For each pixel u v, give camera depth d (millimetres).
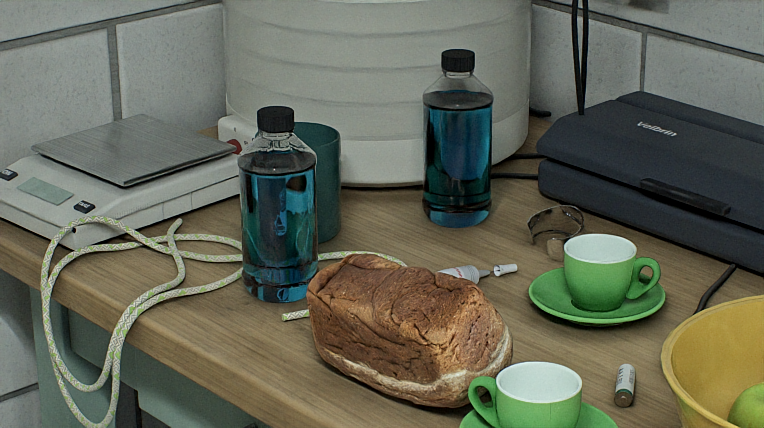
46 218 1631
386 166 1734
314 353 1424
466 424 1271
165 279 1569
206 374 1433
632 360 1407
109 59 1901
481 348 1280
